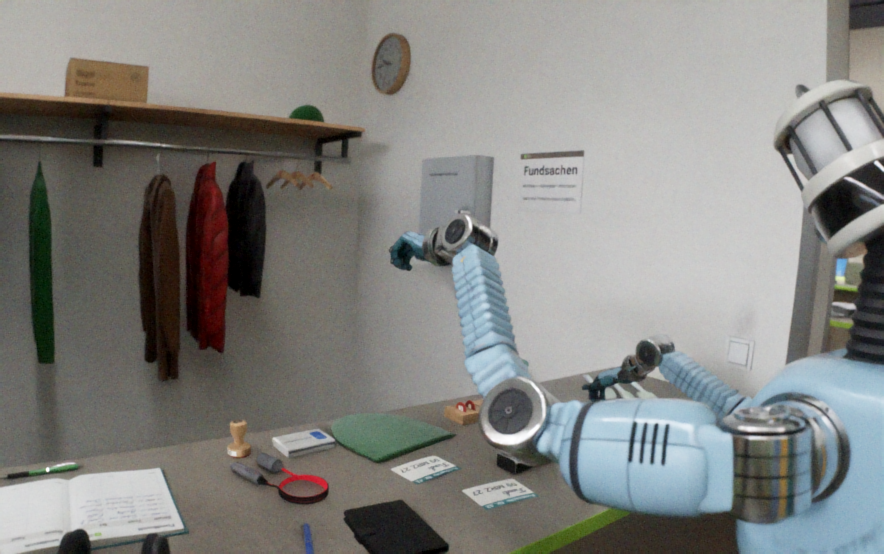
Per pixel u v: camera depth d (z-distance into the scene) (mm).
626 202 1749
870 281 594
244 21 2593
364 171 3046
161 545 616
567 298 1960
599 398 1383
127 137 2365
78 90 1921
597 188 1837
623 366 1273
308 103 2856
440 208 2366
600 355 1854
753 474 491
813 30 1250
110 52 2262
